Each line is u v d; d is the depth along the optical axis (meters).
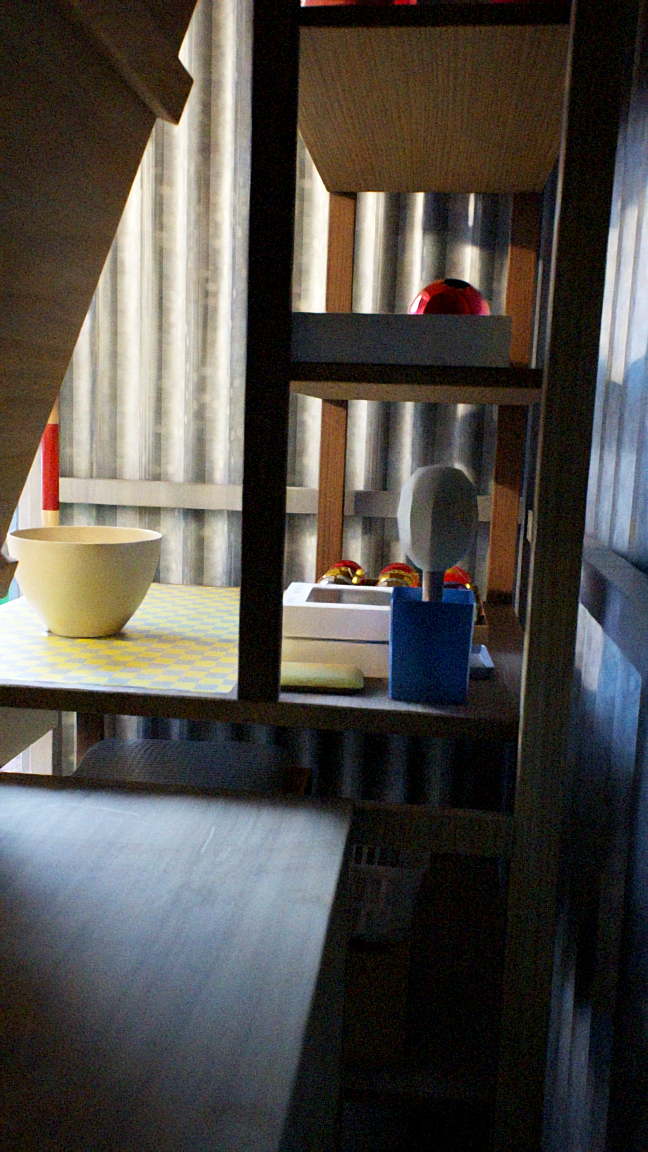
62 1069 0.524
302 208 1.552
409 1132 1.477
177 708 0.943
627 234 1.066
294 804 0.891
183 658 1.082
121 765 1.545
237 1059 0.536
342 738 1.682
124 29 0.678
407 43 0.884
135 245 1.599
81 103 0.706
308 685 0.966
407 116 1.087
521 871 0.885
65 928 0.664
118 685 0.966
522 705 0.864
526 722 0.864
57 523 1.486
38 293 0.765
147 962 0.626
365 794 1.675
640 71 1.044
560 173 0.801
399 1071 1.025
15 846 0.786
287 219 0.865
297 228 1.553
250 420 0.894
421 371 0.888
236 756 1.693
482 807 1.557
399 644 0.944
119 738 1.724
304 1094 0.594
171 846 0.795
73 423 1.647
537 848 0.880
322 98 1.038
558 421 0.824
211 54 1.536
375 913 1.108
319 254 1.567
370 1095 0.997
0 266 0.691
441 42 0.879
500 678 1.051
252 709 0.934
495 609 1.455
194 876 0.744
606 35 0.778
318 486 1.612
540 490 0.834
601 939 0.979
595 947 1.069
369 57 0.919
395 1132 1.456
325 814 0.870
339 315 0.890
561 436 0.825
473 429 1.563
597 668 1.131
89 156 0.752
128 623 1.256
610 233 1.168
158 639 1.171
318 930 0.672
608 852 0.963
